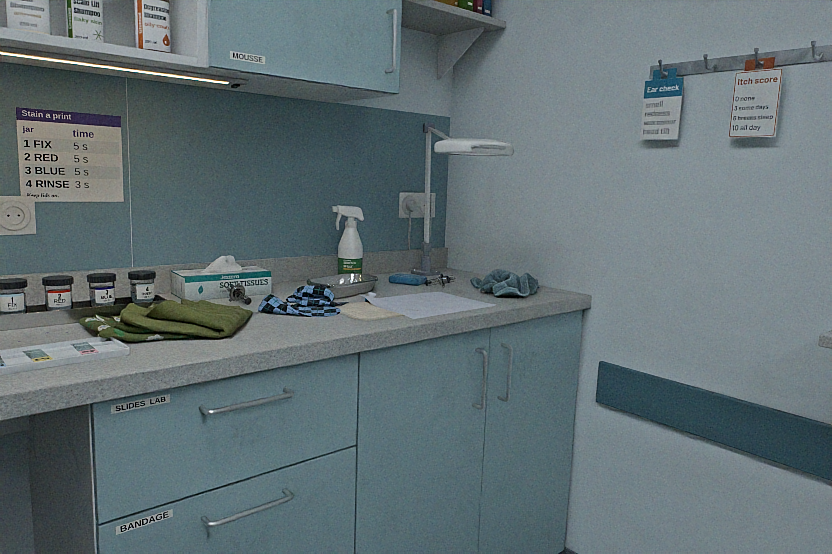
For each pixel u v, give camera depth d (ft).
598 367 5.753
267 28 4.378
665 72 5.025
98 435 3.143
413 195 6.824
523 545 5.740
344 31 4.788
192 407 3.450
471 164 6.857
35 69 4.394
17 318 3.869
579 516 6.102
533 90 6.151
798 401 4.554
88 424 3.178
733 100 4.646
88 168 4.691
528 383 5.448
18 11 3.701
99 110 4.695
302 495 4.023
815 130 4.348
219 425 3.572
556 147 5.994
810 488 4.535
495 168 6.598
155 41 4.209
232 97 5.355
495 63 6.494
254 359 3.587
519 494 5.588
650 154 5.279
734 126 4.654
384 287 5.805
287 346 3.726
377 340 4.171
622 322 5.593
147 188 5.000
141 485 3.322
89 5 4.123
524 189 6.325
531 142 6.216
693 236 5.051
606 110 5.562
